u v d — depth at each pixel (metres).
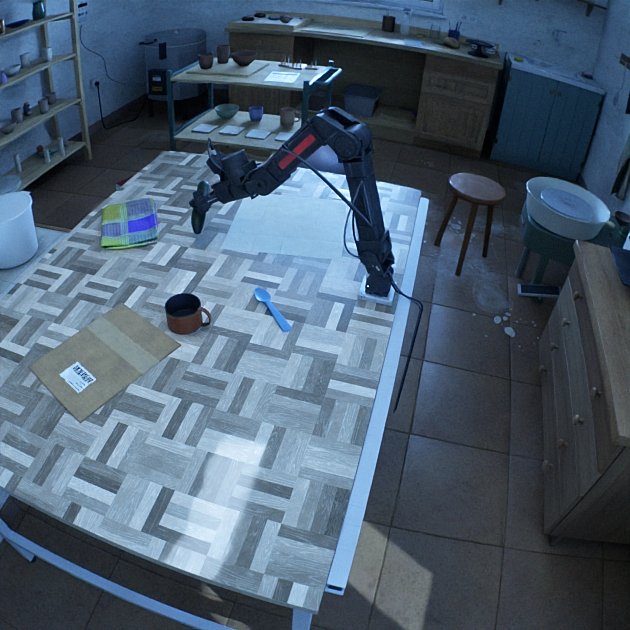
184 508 0.776
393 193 1.637
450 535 1.554
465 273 2.669
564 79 3.261
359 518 0.795
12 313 1.080
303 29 3.497
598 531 1.403
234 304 1.165
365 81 4.244
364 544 1.520
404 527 1.573
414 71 4.070
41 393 0.916
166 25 4.265
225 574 0.698
